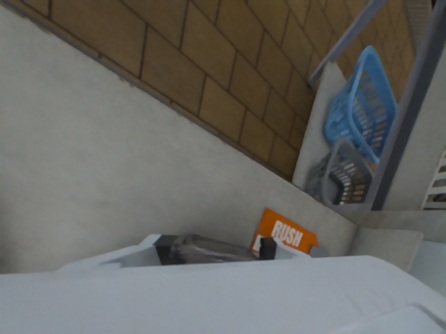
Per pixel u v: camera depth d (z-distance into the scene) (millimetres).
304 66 872
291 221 143
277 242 99
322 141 872
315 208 160
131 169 77
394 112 838
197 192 96
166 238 73
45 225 67
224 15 629
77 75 62
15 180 60
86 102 65
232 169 104
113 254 53
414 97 345
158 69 569
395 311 51
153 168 82
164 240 71
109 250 81
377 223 239
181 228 97
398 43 1254
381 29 1113
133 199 81
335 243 198
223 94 699
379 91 763
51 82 59
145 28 527
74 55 60
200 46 615
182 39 582
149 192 84
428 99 322
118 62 515
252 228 125
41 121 60
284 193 133
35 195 64
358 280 59
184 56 597
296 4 764
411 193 317
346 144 700
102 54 494
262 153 875
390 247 177
